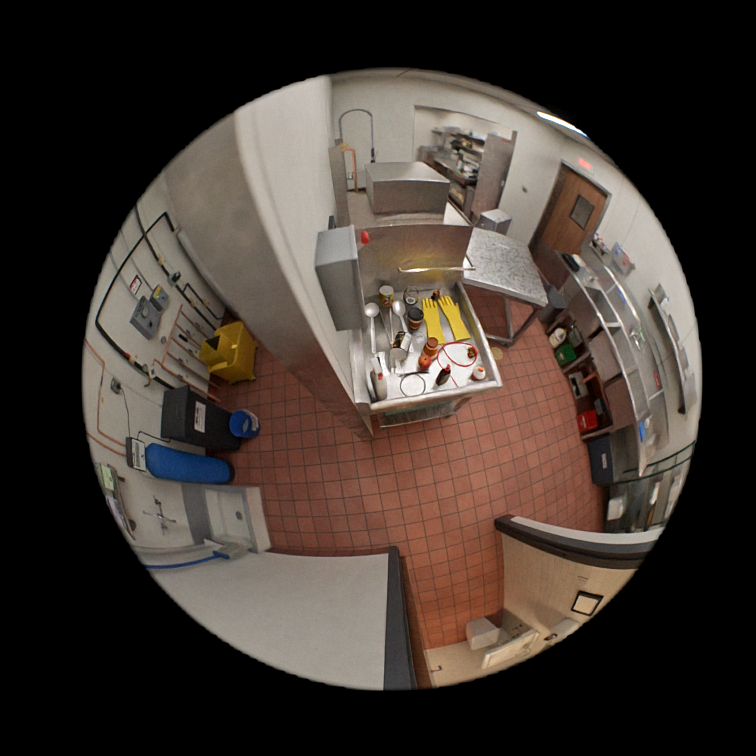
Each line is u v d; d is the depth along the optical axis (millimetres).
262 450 1752
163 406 1053
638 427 884
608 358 1292
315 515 1559
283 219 225
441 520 1556
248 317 291
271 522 1499
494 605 1111
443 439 1817
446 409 1608
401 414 1595
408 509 1599
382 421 1435
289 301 288
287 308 300
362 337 1175
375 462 1747
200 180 69
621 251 910
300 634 299
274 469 1693
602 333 1321
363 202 993
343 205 710
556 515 1473
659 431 741
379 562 1167
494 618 1007
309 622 414
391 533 1518
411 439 1819
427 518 1566
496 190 1923
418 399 977
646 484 776
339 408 821
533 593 747
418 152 3870
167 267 999
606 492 1322
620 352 1372
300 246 315
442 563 1394
